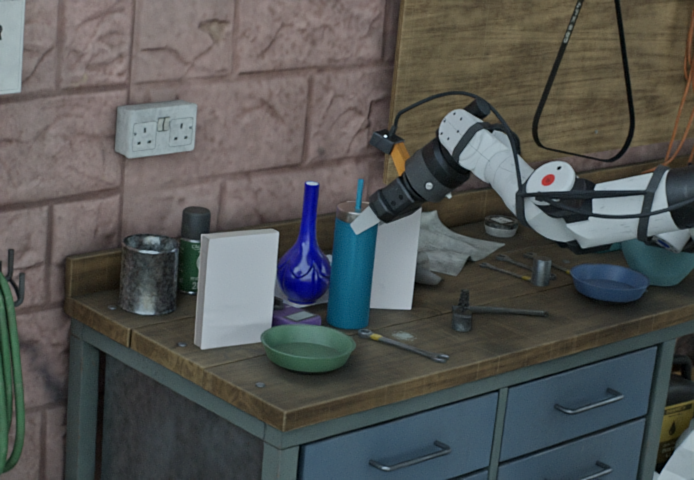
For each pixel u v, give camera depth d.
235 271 2.837
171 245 3.022
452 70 3.511
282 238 3.334
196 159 3.183
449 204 3.634
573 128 3.827
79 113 2.986
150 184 3.132
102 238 3.084
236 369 2.775
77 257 3.016
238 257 2.832
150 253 2.940
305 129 3.352
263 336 2.810
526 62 3.659
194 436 2.902
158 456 2.988
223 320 2.853
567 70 3.759
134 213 3.123
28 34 2.859
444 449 2.891
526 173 2.687
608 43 3.831
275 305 2.962
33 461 3.113
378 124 3.484
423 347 2.951
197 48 3.106
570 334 3.081
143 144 3.032
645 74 3.954
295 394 2.698
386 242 3.085
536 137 3.649
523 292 3.285
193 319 2.977
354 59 3.385
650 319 3.225
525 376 3.043
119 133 3.030
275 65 3.249
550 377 3.099
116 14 2.972
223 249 2.812
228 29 3.150
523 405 3.066
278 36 3.241
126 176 3.091
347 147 3.437
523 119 3.703
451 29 3.476
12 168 2.915
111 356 3.054
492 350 2.967
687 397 4.081
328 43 3.327
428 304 3.168
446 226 3.646
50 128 2.950
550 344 3.033
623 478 3.353
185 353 2.821
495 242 3.579
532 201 2.608
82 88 2.971
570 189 2.584
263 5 3.194
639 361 3.278
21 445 2.764
